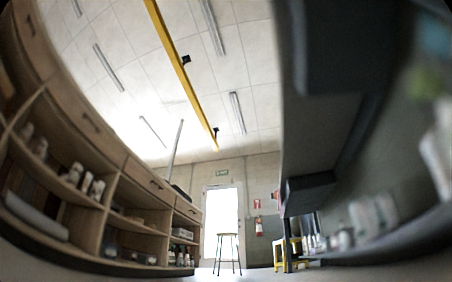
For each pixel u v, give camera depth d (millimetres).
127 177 1003
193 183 4440
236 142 4157
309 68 446
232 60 2493
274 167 4125
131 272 782
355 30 298
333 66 418
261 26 1996
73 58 1976
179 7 1725
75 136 642
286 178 1275
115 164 889
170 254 1316
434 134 160
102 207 728
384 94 497
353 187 937
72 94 572
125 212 1570
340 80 454
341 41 343
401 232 223
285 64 556
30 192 521
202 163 4814
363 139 710
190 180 4529
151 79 2713
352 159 865
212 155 4598
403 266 238
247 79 2781
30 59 242
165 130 3808
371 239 376
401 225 384
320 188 1170
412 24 145
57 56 415
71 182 580
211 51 2360
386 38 272
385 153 565
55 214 717
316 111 731
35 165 389
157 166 5116
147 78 2687
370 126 678
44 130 581
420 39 146
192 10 1786
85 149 734
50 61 379
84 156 794
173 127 3734
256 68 2599
